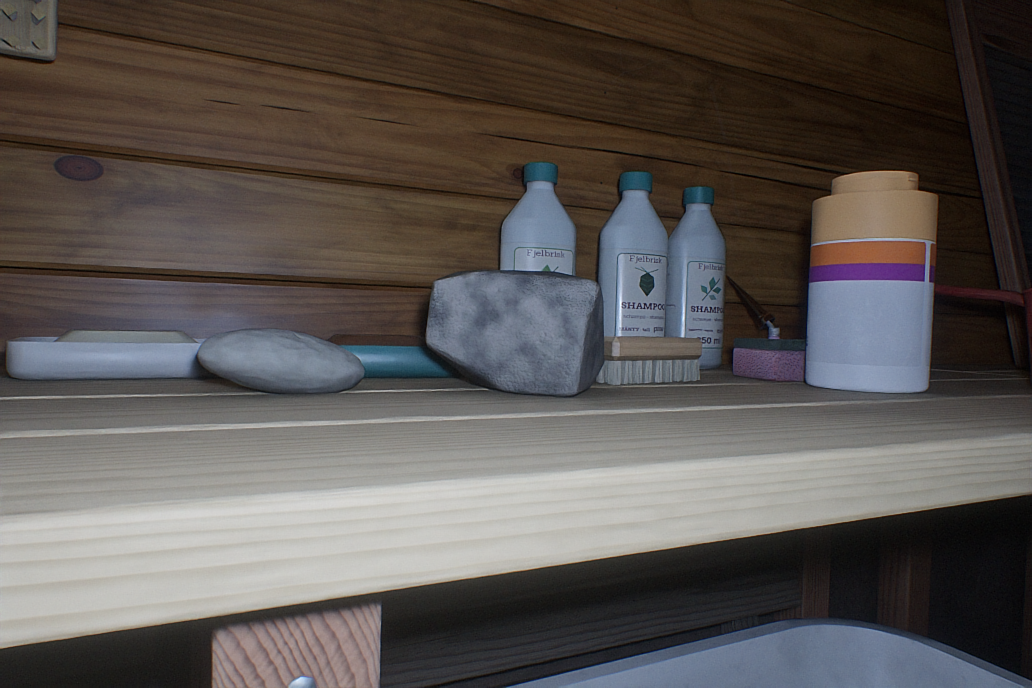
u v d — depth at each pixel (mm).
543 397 377
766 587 778
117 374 410
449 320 394
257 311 581
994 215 876
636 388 447
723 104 794
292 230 591
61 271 522
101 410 281
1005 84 944
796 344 543
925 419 324
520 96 681
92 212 526
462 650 615
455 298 394
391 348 472
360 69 611
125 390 356
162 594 144
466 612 681
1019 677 578
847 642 667
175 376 427
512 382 387
